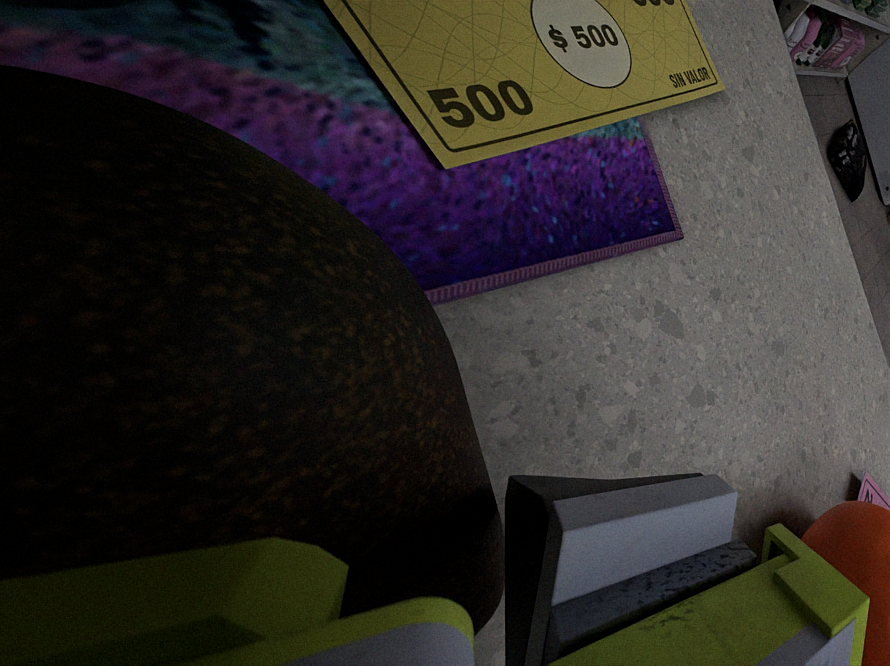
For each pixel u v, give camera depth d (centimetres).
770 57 27.4
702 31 22.0
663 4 19.4
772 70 27.4
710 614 6.2
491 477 11.4
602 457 14.0
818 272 28.3
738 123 23.4
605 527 6.0
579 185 14.6
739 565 7.5
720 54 23.0
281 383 5.2
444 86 11.6
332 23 10.0
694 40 20.8
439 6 11.9
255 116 8.8
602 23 16.4
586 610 5.6
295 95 9.3
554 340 13.3
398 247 10.4
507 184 12.7
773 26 28.4
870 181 253.5
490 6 13.0
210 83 8.4
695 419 17.6
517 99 13.3
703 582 6.8
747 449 19.9
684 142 19.6
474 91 12.2
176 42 8.1
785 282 24.8
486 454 11.4
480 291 11.7
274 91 9.1
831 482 25.5
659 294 17.0
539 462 12.4
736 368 20.1
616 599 5.9
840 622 6.5
